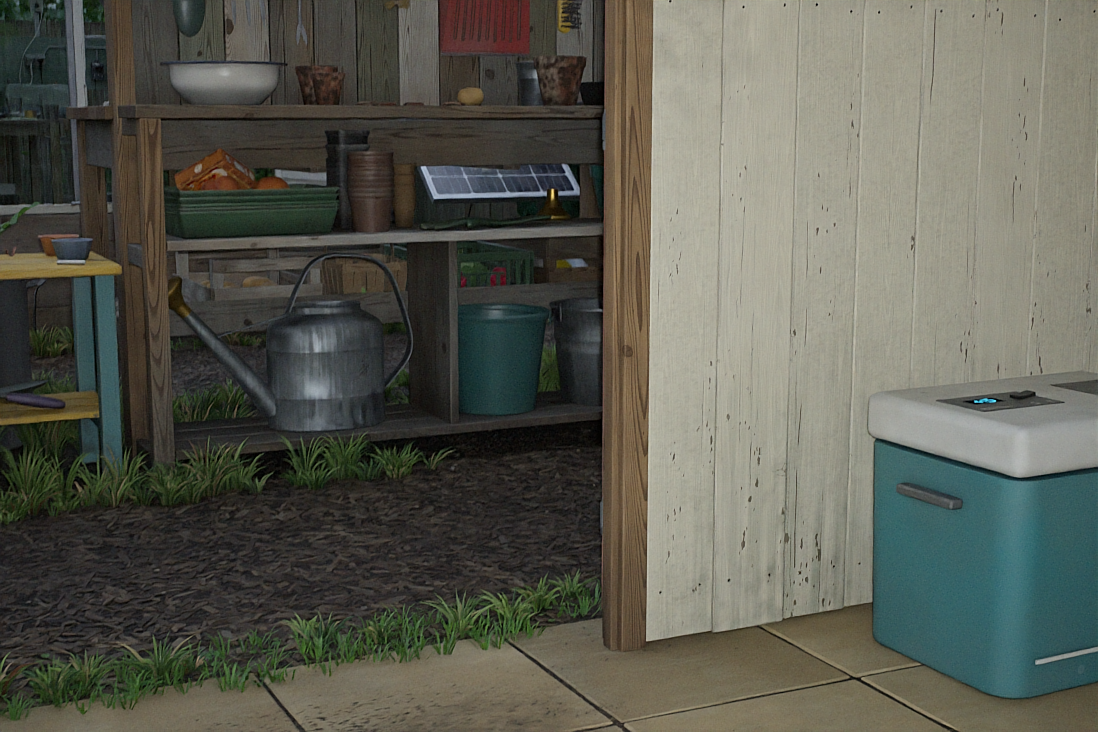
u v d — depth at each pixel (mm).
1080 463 2104
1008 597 2106
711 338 2329
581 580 2694
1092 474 2117
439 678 2231
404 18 3722
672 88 2235
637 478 2305
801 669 2268
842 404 2456
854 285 2436
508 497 3303
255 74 3320
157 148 3224
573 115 3634
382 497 3284
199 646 2298
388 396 4494
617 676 2240
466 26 3749
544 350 4815
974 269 2534
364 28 3682
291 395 3517
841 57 2354
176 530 3025
